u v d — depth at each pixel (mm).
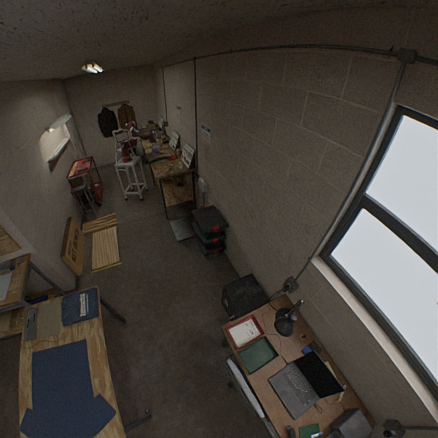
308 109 811
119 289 2251
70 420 679
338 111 668
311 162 925
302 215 1118
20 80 1444
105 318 1948
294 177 1084
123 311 2038
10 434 775
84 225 3064
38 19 383
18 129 1475
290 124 962
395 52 345
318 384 898
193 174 2859
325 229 970
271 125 1107
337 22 462
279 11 596
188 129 2634
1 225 1209
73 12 439
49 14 382
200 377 1562
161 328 1926
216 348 1786
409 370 573
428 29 225
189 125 2541
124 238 2906
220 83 1452
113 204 3567
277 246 1472
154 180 3898
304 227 1130
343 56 525
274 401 911
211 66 1471
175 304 2151
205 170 2491
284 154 1099
